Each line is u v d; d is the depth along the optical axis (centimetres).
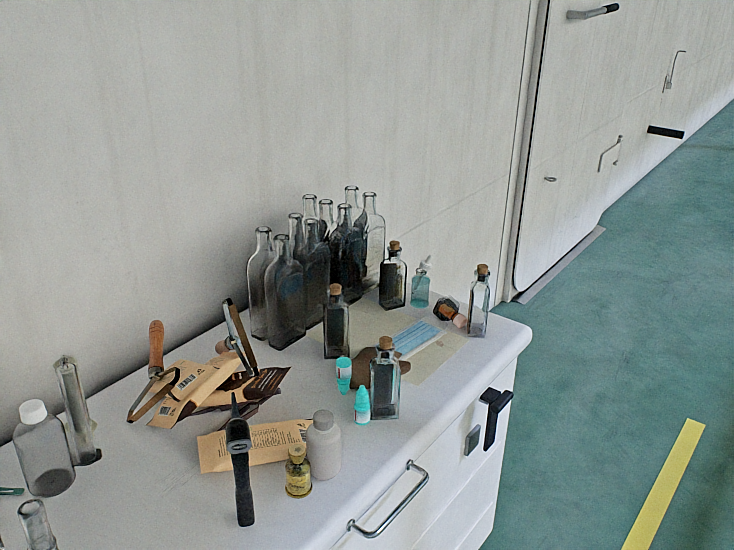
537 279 271.7
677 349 230.5
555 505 169.0
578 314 249.8
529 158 228.5
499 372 120.5
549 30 209.1
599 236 310.6
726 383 214.1
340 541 91.8
